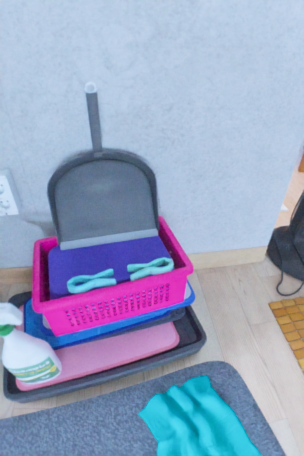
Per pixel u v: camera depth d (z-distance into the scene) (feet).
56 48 1.512
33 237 2.478
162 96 1.815
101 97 1.765
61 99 1.732
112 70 1.657
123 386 1.950
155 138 2.017
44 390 1.683
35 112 1.759
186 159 2.167
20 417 1.679
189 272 1.831
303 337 2.232
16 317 1.301
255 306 2.566
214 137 2.067
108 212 2.080
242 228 2.755
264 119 2.007
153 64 1.664
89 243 2.062
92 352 1.946
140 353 1.950
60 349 1.954
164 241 2.292
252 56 1.682
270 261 3.084
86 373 1.809
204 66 1.706
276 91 1.863
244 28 1.553
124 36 1.526
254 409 1.743
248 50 1.653
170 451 1.486
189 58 1.662
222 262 3.035
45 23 1.402
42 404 1.796
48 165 2.037
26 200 2.210
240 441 1.552
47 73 1.604
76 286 1.737
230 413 1.716
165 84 1.762
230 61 1.696
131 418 1.715
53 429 1.619
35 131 1.847
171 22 1.499
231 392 1.860
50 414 1.712
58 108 1.769
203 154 2.155
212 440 1.518
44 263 2.088
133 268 1.824
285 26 1.551
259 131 2.071
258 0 1.435
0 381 1.911
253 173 2.331
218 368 2.026
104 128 1.914
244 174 2.327
